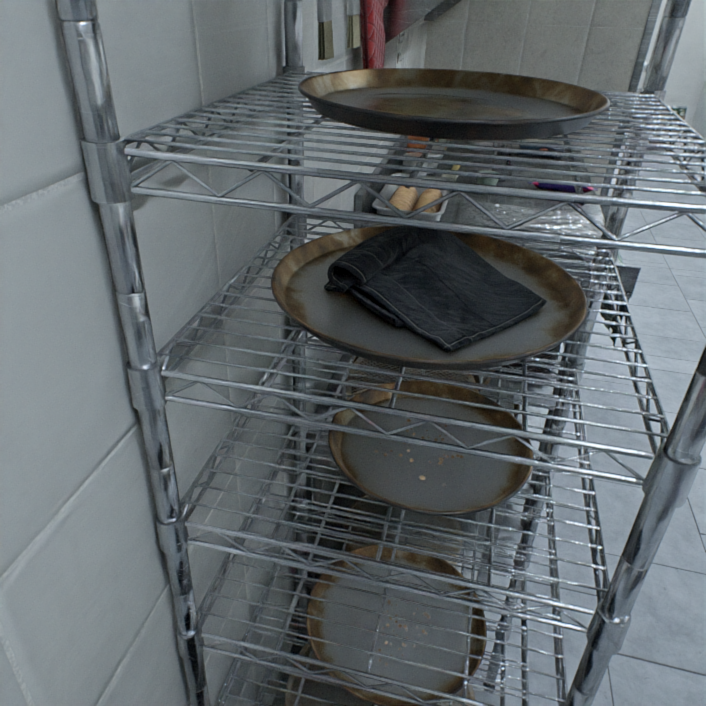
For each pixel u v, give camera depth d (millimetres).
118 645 647
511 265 799
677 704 1458
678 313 3172
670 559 1815
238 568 1006
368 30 1151
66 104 445
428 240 746
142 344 544
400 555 1185
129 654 676
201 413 761
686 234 4176
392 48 1630
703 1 5807
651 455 490
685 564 1803
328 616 1070
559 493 2026
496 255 825
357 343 616
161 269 611
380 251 702
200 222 679
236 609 1030
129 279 509
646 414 535
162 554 715
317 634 1041
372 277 703
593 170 2346
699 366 442
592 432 2308
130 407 593
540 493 1117
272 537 661
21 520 466
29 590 489
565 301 713
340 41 1126
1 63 385
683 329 3026
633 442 2267
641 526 521
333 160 455
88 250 493
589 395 2514
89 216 488
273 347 1006
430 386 885
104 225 486
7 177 402
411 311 658
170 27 564
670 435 477
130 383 566
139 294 521
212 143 680
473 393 866
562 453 2198
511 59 2219
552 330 654
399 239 721
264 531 1124
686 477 478
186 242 654
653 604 1683
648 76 754
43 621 514
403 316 650
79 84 430
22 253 424
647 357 2788
